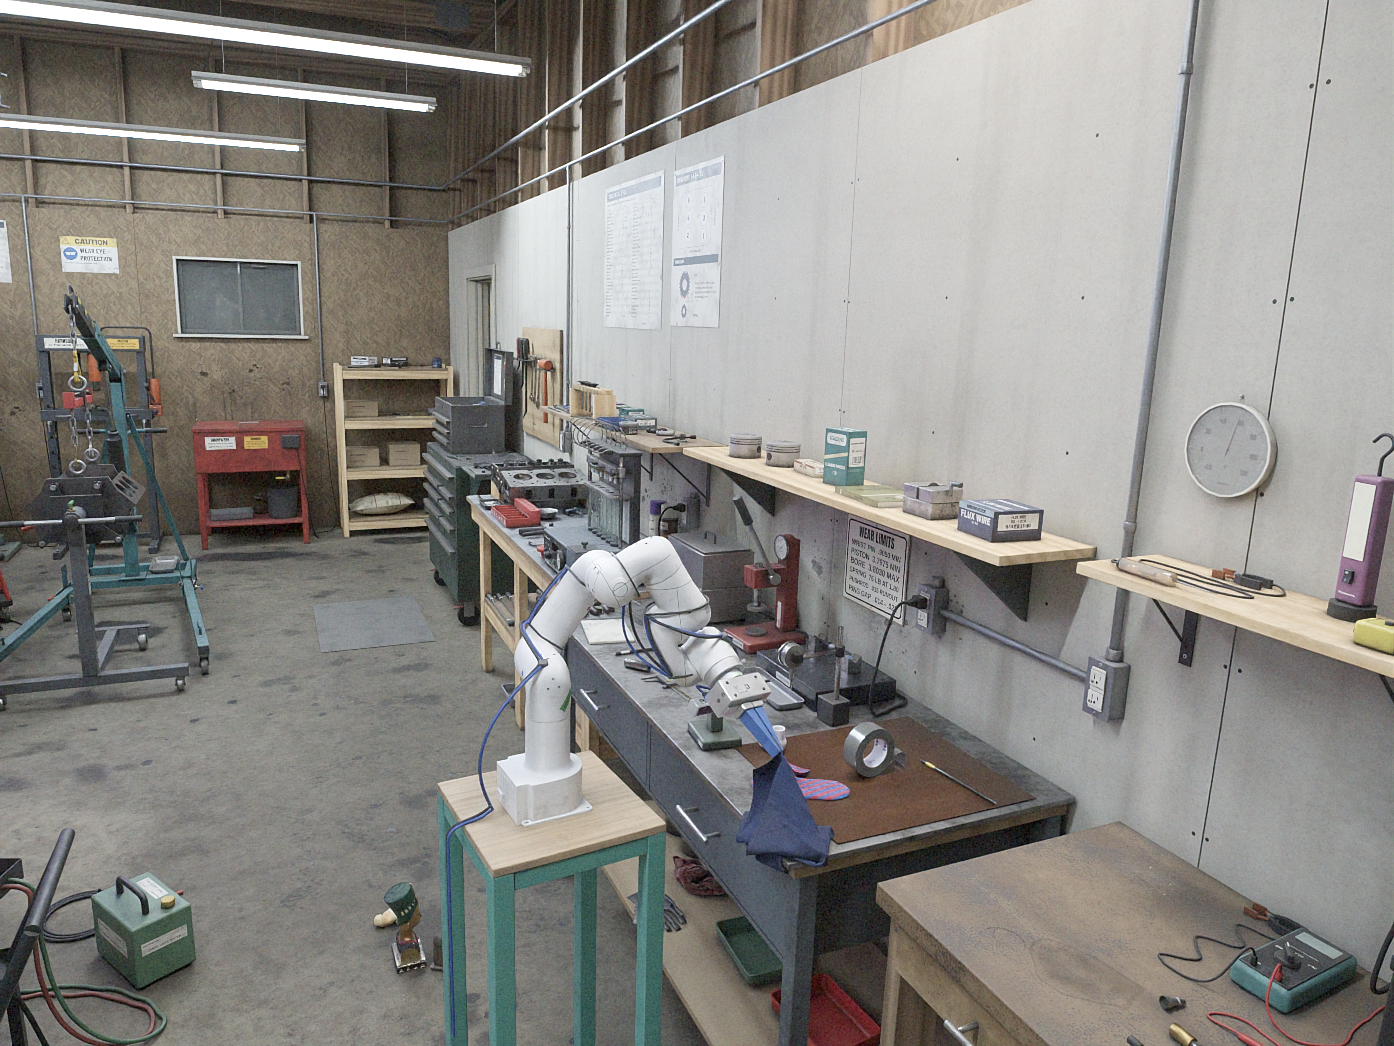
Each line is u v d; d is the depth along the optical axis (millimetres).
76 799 3462
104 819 3335
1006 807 1815
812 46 2836
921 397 2259
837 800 1819
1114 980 1335
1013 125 1932
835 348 2589
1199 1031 1239
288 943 2720
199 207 7191
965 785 1878
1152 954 1393
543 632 1752
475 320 7259
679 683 1769
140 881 2668
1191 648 1614
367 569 6674
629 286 4010
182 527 7474
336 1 6054
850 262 2503
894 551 2385
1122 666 1729
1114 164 1709
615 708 2532
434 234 7804
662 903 1698
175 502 7418
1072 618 1863
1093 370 1781
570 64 4999
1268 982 1287
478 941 2761
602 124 4534
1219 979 1342
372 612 5719
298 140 6095
